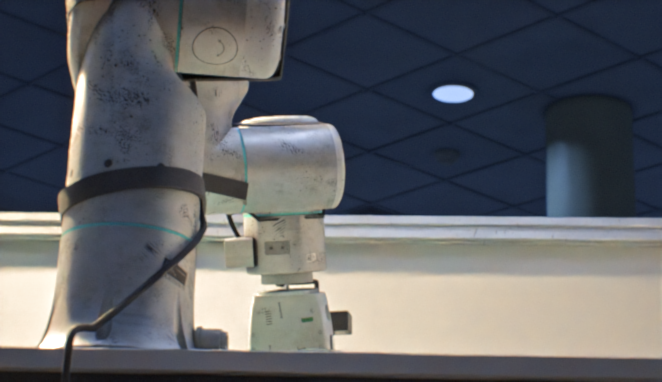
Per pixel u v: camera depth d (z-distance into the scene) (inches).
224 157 68.15
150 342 51.74
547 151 309.21
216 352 50.27
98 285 52.67
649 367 48.91
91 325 50.07
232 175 68.14
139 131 54.72
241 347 102.49
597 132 302.40
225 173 68.06
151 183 54.05
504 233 102.19
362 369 49.66
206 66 58.35
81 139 55.45
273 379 50.19
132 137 54.62
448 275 103.10
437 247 103.88
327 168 69.20
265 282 73.63
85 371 50.70
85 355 50.60
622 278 102.03
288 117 72.87
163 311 52.81
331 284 103.55
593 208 296.79
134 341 51.51
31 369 50.73
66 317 52.64
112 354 50.54
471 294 102.50
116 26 56.24
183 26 57.07
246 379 50.26
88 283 52.83
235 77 60.46
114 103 55.17
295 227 72.54
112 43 56.01
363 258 104.03
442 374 49.39
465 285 102.75
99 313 52.17
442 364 49.50
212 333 53.84
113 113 55.03
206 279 104.42
